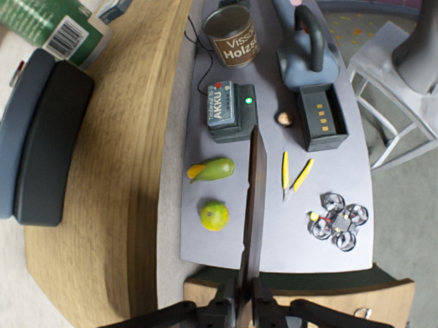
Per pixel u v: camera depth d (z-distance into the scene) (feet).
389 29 1.539
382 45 1.550
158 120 0.345
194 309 0.258
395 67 1.425
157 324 0.200
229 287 0.352
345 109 1.452
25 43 0.440
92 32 0.415
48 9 0.256
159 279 1.315
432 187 2.828
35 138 0.267
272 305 0.257
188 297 1.568
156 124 0.339
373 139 3.732
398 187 3.249
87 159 0.342
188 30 2.044
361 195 1.252
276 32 1.912
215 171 1.532
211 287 1.540
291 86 1.418
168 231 1.534
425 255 2.489
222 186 1.677
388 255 2.953
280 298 1.308
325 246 1.258
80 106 0.370
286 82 1.409
